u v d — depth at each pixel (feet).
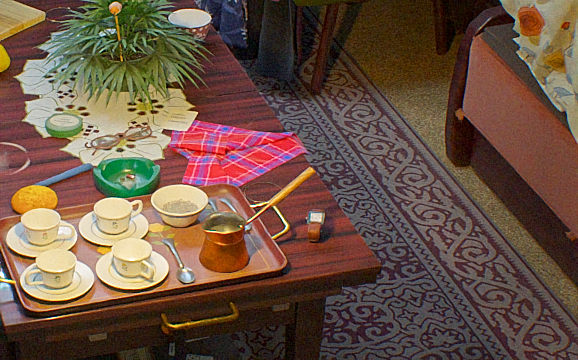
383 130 12.259
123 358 8.844
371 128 12.289
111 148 8.637
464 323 10.053
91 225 7.886
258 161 8.497
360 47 13.573
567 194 9.937
